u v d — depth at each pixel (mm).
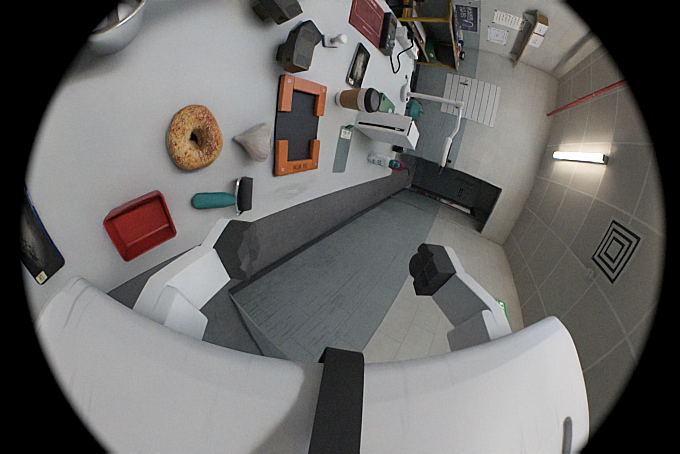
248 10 118
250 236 60
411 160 4370
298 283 1520
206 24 95
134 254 146
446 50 1856
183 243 240
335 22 240
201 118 166
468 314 55
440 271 59
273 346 1148
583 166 758
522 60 1124
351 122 487
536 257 1496
